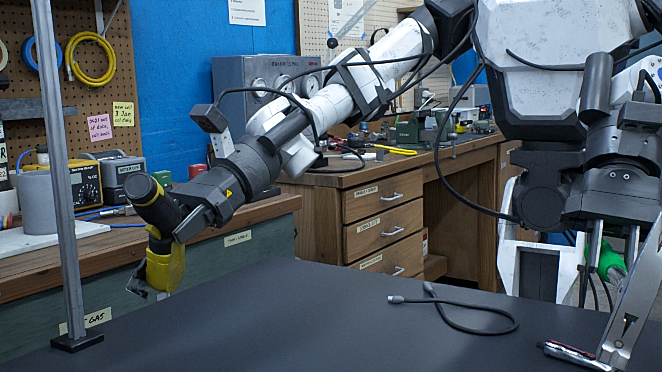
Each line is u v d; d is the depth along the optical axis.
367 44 3.173
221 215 0.887
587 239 1.183
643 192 0.753
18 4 1.714
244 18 2.466
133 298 1.303
